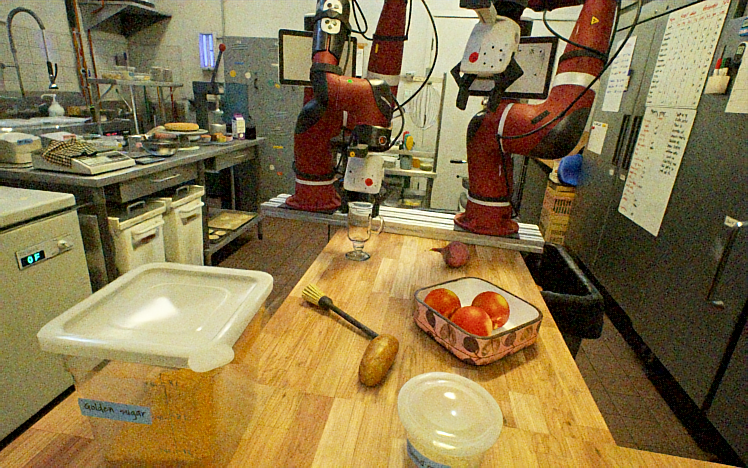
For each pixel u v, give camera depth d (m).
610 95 2.832
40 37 3.860
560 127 0.994
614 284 2.480
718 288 1.571
